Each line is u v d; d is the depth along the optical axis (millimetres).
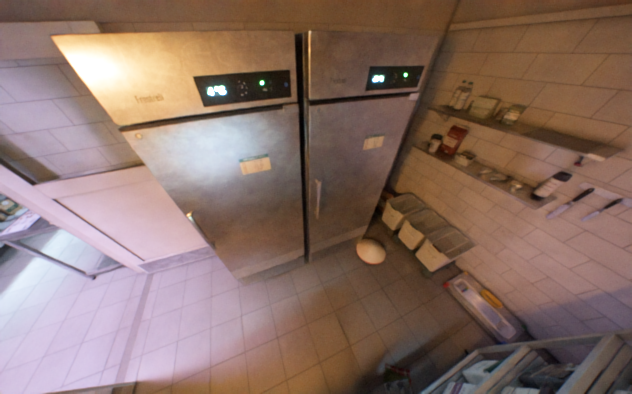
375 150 1083
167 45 474
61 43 400
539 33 997
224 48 526
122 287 1788
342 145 960
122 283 1821
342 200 1305
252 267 1461
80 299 1692
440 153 1615
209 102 604
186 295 1732
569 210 1071
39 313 1590
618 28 780
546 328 1312
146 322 1546
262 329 1513
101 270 1820
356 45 657
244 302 1685
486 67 1263
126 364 1323
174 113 587
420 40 732
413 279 1825
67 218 1198
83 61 432
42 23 654
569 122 986
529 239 1289
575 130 973
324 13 1070
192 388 1226
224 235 1080
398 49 725
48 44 693
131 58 463
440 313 1574
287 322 1554
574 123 970
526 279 1362
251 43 542
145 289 1777
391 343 1419
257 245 1280
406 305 1637
